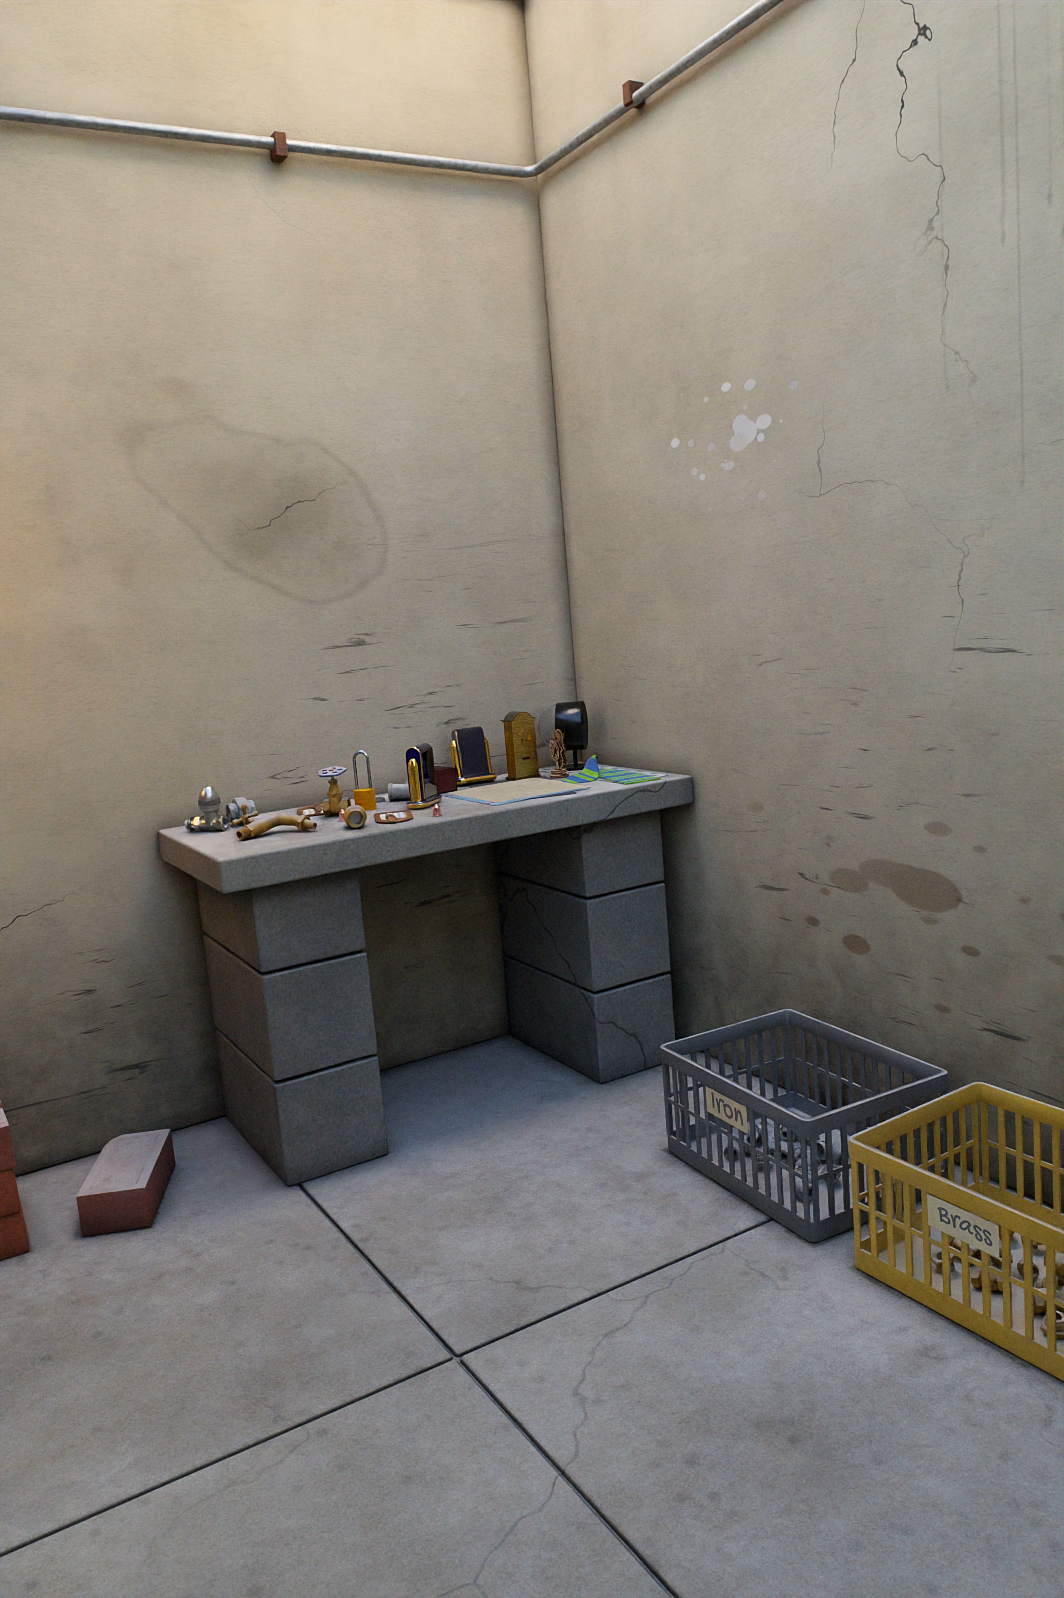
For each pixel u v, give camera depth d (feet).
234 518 7.691
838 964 7.105
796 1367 4.967
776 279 6.701
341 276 7.911
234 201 7.508
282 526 7.860
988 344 5.597
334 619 8.105
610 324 8.084
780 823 7.361
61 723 7.262
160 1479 4.616
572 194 8.233
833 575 6.667
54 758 7.259
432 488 8.392
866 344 6.220
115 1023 7.595
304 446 7.887
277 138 7.495
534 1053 8.726
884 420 6.193
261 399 7.711
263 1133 7.215
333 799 7.503
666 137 7.314
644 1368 5.042
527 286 8.633
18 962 7.260
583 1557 4.066
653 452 7.890
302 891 6.810
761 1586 3.888
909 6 5.689
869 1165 5.451
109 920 7.517
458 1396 4.959
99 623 7.322
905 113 5.799
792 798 7.233
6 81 6.792
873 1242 5.515
